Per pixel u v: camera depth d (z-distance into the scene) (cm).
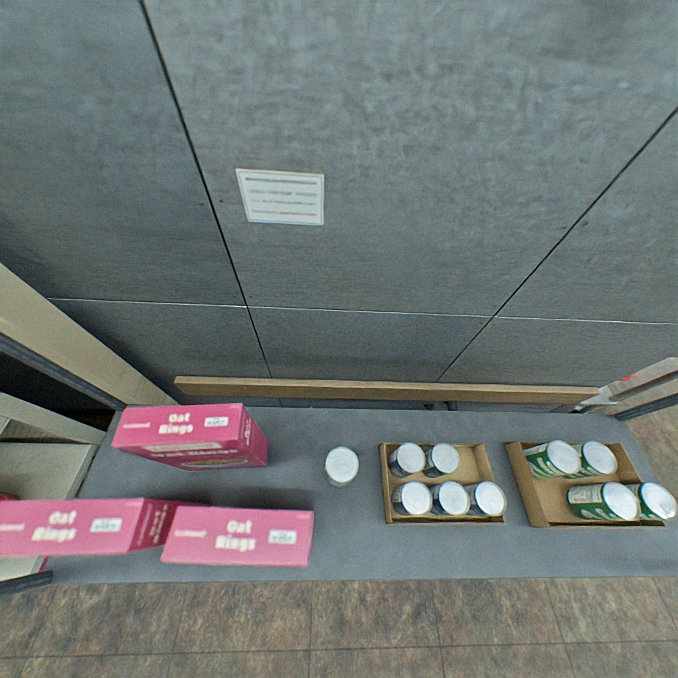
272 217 55.7
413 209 54.4
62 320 73.9
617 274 69.1
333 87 38.9
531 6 32.6
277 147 45.2
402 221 56.7
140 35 34.7
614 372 117.0
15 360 108.1
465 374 118.8
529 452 69.2
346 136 43.9
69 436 100.7
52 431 94.4
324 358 106.7
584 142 44.6
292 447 71.3
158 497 63.4
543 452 64.3
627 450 76.5
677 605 136.7
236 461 59.5
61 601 123.8
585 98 39.9
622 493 59.3
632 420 189.9
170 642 119.0
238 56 36.2
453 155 46.2
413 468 60.5
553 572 60.5
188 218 56.2
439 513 60.7
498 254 63.9
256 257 64.6
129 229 58.4
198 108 40.9
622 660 124.8
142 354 104.1
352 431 74.5
